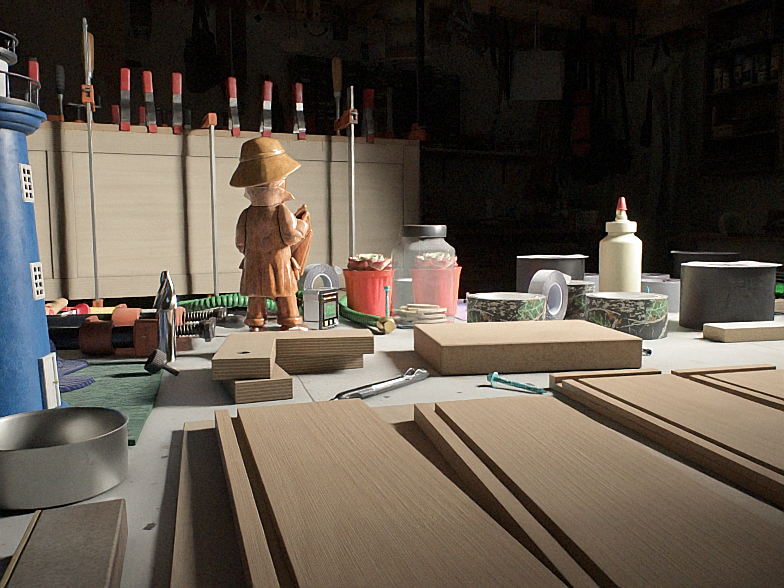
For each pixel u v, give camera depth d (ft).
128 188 6.026
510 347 2.227
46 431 1.401
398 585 0.797
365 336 2.260
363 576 0.818
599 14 14.088
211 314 3.227
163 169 6.131
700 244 10.090
